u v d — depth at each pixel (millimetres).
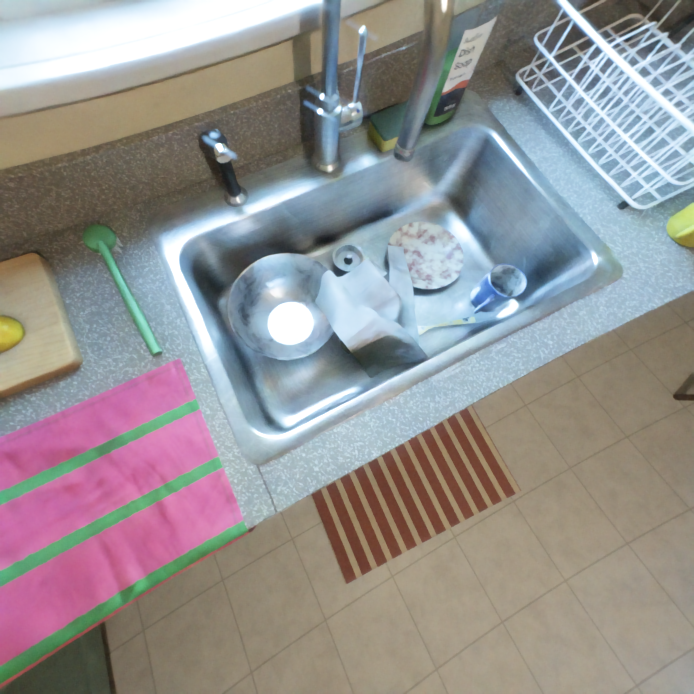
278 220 624
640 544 1269
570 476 1328
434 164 702
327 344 719
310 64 528
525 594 1210
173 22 425
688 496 1322
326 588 1197
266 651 1144
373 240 797
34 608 408
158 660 1135
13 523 432
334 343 720
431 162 691
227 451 462
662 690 1157
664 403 1423
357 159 615
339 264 761
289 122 574
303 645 1150
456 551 1240
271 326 723
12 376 464
